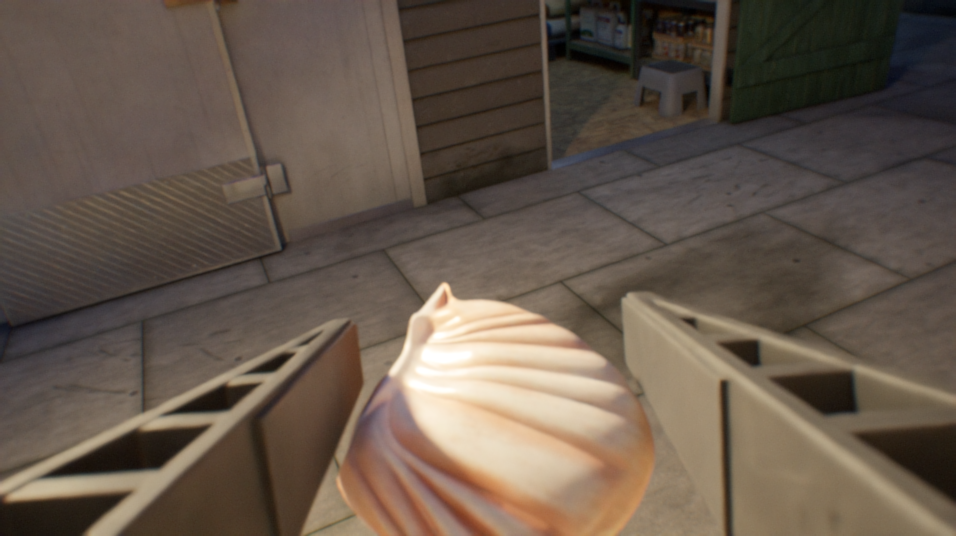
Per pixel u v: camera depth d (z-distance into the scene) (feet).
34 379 6.817
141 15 6.961
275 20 7.772
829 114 11.037
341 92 8.443
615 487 0.327
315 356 0.327
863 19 10.924
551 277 7.461
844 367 0.224
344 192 9.027
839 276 6.855
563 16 16.332
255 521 0.233
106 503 0.183
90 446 0.217
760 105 11.047
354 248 8.630
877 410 0.213
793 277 6.928
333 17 8.024
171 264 8.177
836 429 0.172
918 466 0.174
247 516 0.227
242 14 7.602
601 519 0.324
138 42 7.052
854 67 11.311
